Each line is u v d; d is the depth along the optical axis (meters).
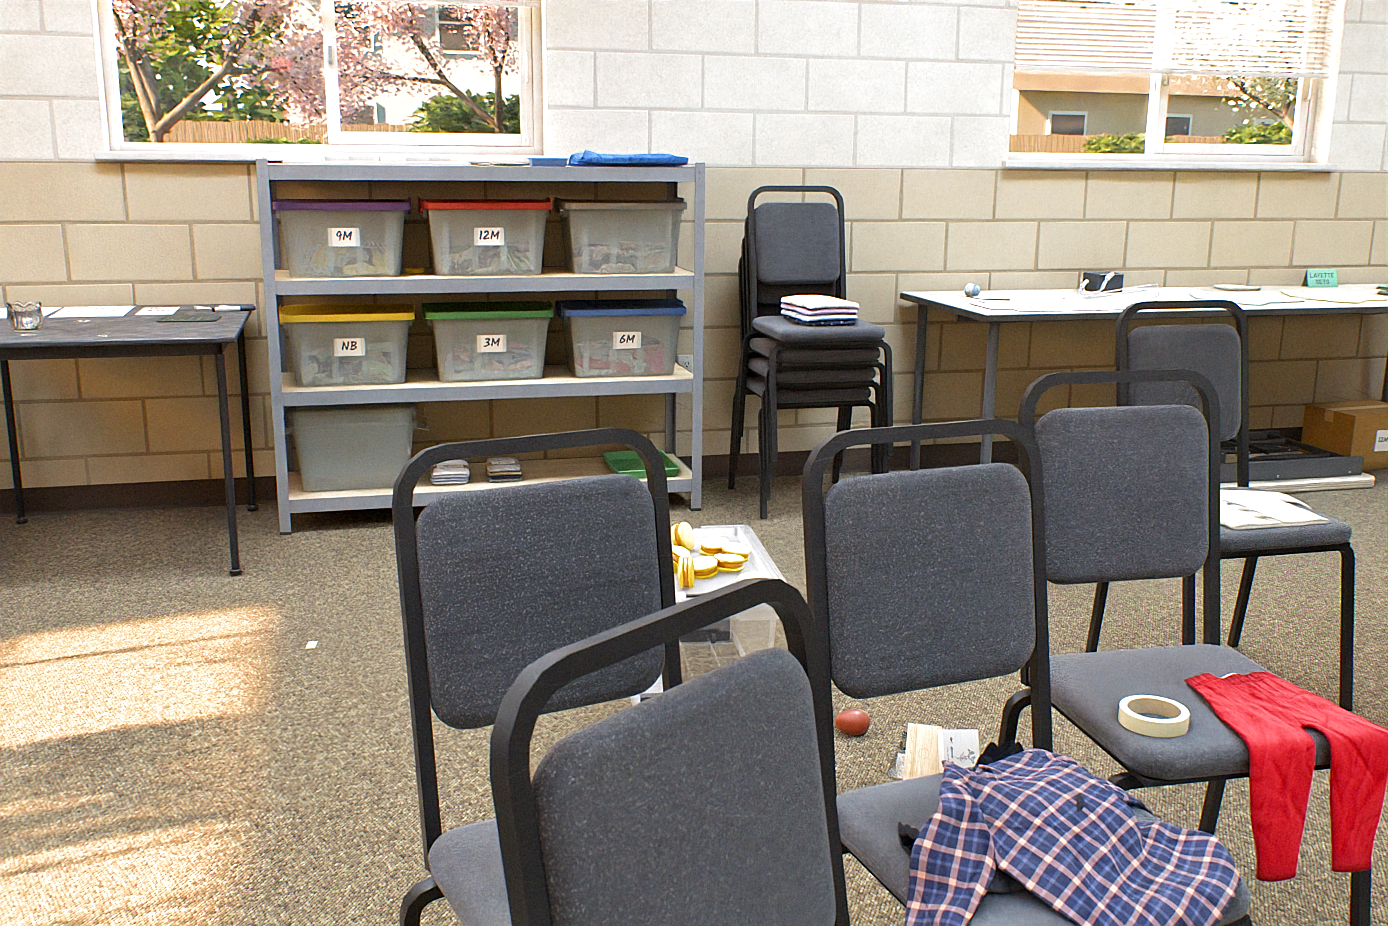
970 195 5.250
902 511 1.753
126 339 3.746
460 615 1.628
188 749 2.863
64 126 4.384
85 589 3.879
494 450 1.653
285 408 4.758
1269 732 1.916
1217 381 3.340
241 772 2.761
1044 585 1.861
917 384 5.261
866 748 2.906
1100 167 5.326
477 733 2.958
